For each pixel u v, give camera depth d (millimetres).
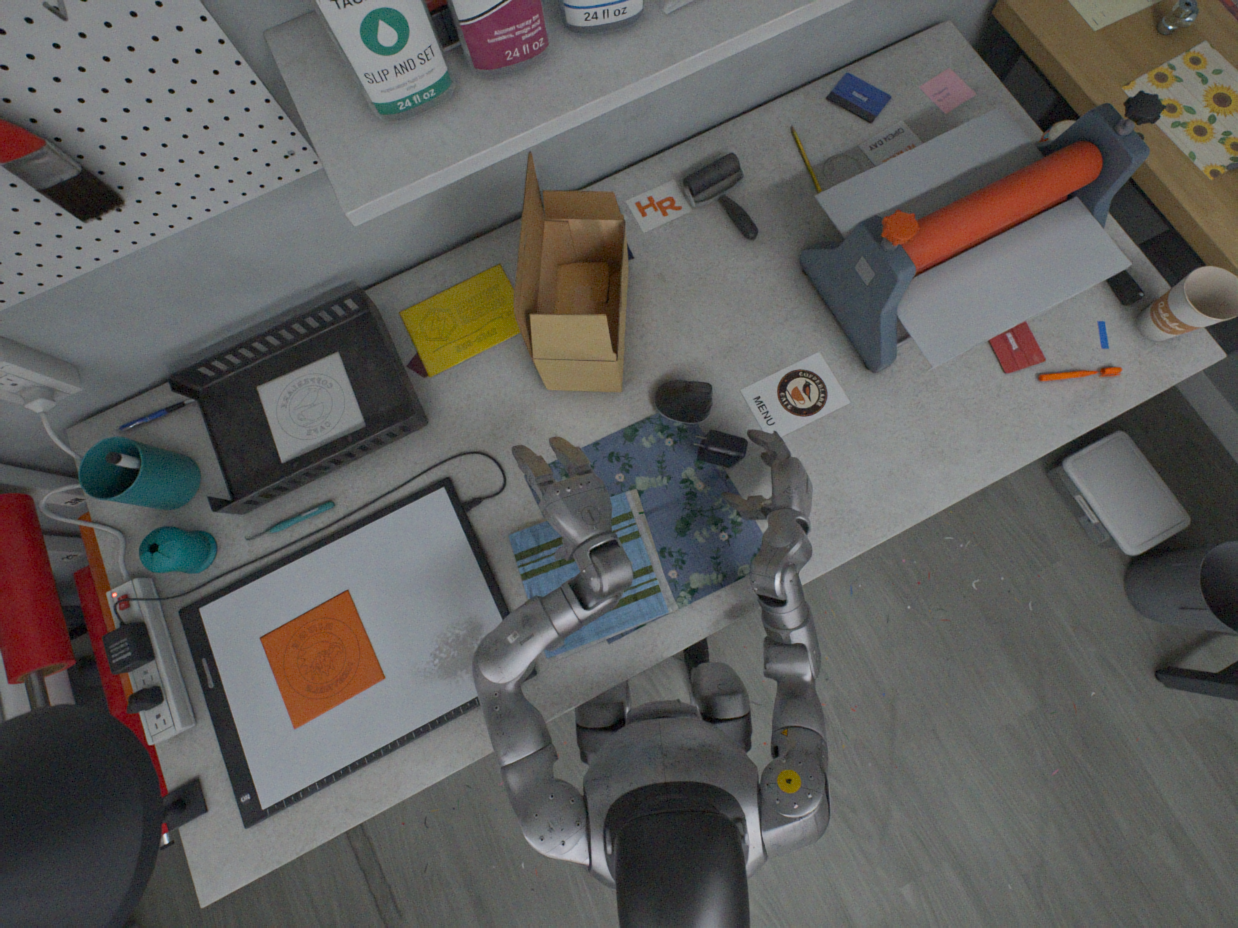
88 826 335
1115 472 1692
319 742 871
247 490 972
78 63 573
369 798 860
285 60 630
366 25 504
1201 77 1097
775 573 729
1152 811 1606
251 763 868
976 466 942
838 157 1085
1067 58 1118
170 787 873
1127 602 1734
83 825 334
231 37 633
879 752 1664
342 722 876
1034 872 1582
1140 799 1614
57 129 614
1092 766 1637
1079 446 1847
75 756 350
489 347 1019
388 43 525
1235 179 1045
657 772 665
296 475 920
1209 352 973
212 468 987
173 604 936
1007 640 1721
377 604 915
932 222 835
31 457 1066
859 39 1111
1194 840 1586
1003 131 953
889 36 1144
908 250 827
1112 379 968
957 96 1106
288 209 857
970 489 934
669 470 957
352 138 603
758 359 998
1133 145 825
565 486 733
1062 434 950
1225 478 1808
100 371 962
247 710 885
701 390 902
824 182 1073
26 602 933
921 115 1099
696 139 1105
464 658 891
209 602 926
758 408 976
